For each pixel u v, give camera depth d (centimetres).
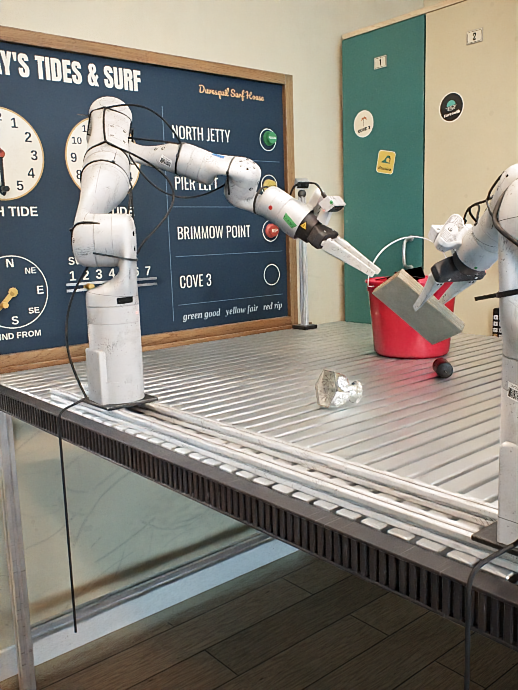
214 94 212.7
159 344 199.8
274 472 87.1
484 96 204.0
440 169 218.7
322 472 90.2
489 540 63.4
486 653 193.3
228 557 214.3
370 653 194.8
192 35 207.0
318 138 245.0
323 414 119.2
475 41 203.8
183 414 113.9
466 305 217.9
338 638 202.4
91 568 203.8
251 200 150.2
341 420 114.7
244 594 228.7
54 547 195.3
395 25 224.8
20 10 173.8
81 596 202.6
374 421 113.5
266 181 229.0
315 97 242.0
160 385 146.3
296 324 234.0
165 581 199.6
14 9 172.9
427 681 182.2
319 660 192.4
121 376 119.7
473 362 160.3
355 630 206.2
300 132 239.2
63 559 197.5
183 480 95.7
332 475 88.7
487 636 60.7
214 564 210.8
